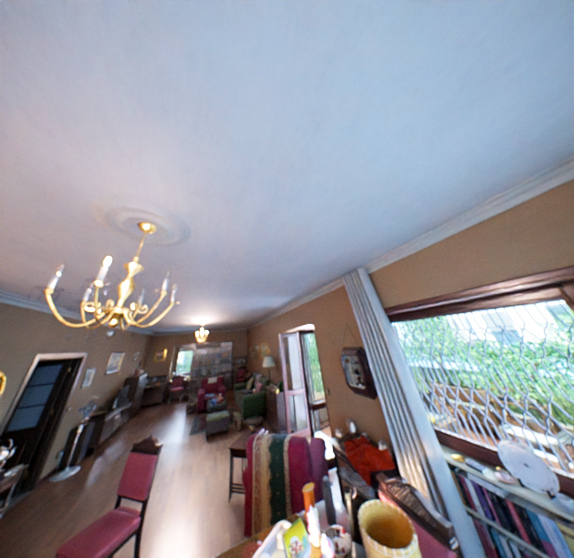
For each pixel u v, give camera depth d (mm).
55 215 1076
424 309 1920
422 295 1739
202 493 2419
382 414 2014
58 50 507
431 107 721
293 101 664
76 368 3560
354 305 2387
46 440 3037
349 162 919
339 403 2663
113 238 1334
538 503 1090
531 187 1146
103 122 672
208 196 1044
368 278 2266
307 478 1752
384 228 1539
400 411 1728
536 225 1149
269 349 5902
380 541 886
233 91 623
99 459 3467
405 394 1690
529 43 577
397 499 1105
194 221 1237
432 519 934
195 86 602
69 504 2447
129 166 837
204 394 5585
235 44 526
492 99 714
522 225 1203
